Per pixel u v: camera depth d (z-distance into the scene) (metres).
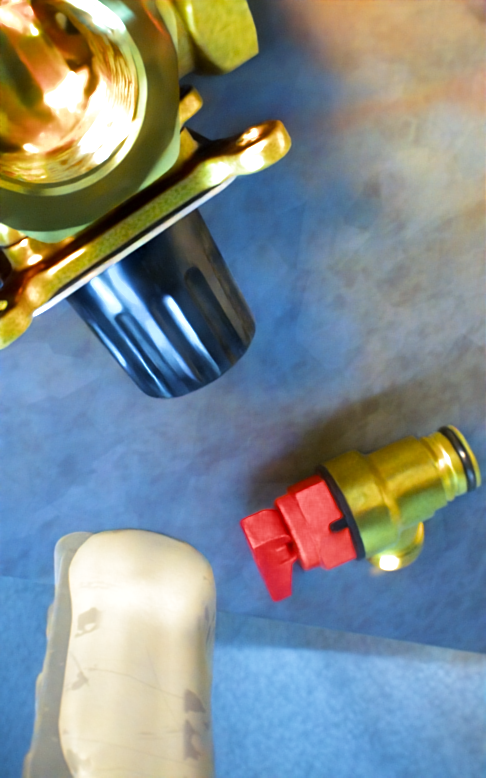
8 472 0.332
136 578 0.099
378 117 0.327
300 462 0.380
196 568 0.101
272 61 0.304
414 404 0.390
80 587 0.098
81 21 0.231
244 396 0.356
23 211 0.213
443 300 0.372
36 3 0.259
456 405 0.399
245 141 0.239
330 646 0.678
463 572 0.446
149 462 0.353
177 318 0.258
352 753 0.647
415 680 0.629
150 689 0.089
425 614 0.449
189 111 0.286
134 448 0.347
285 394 0.363
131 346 0.261
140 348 0.261
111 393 0.334
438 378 0.389
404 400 0.387
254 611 0.406
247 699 0.715
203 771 0.084
